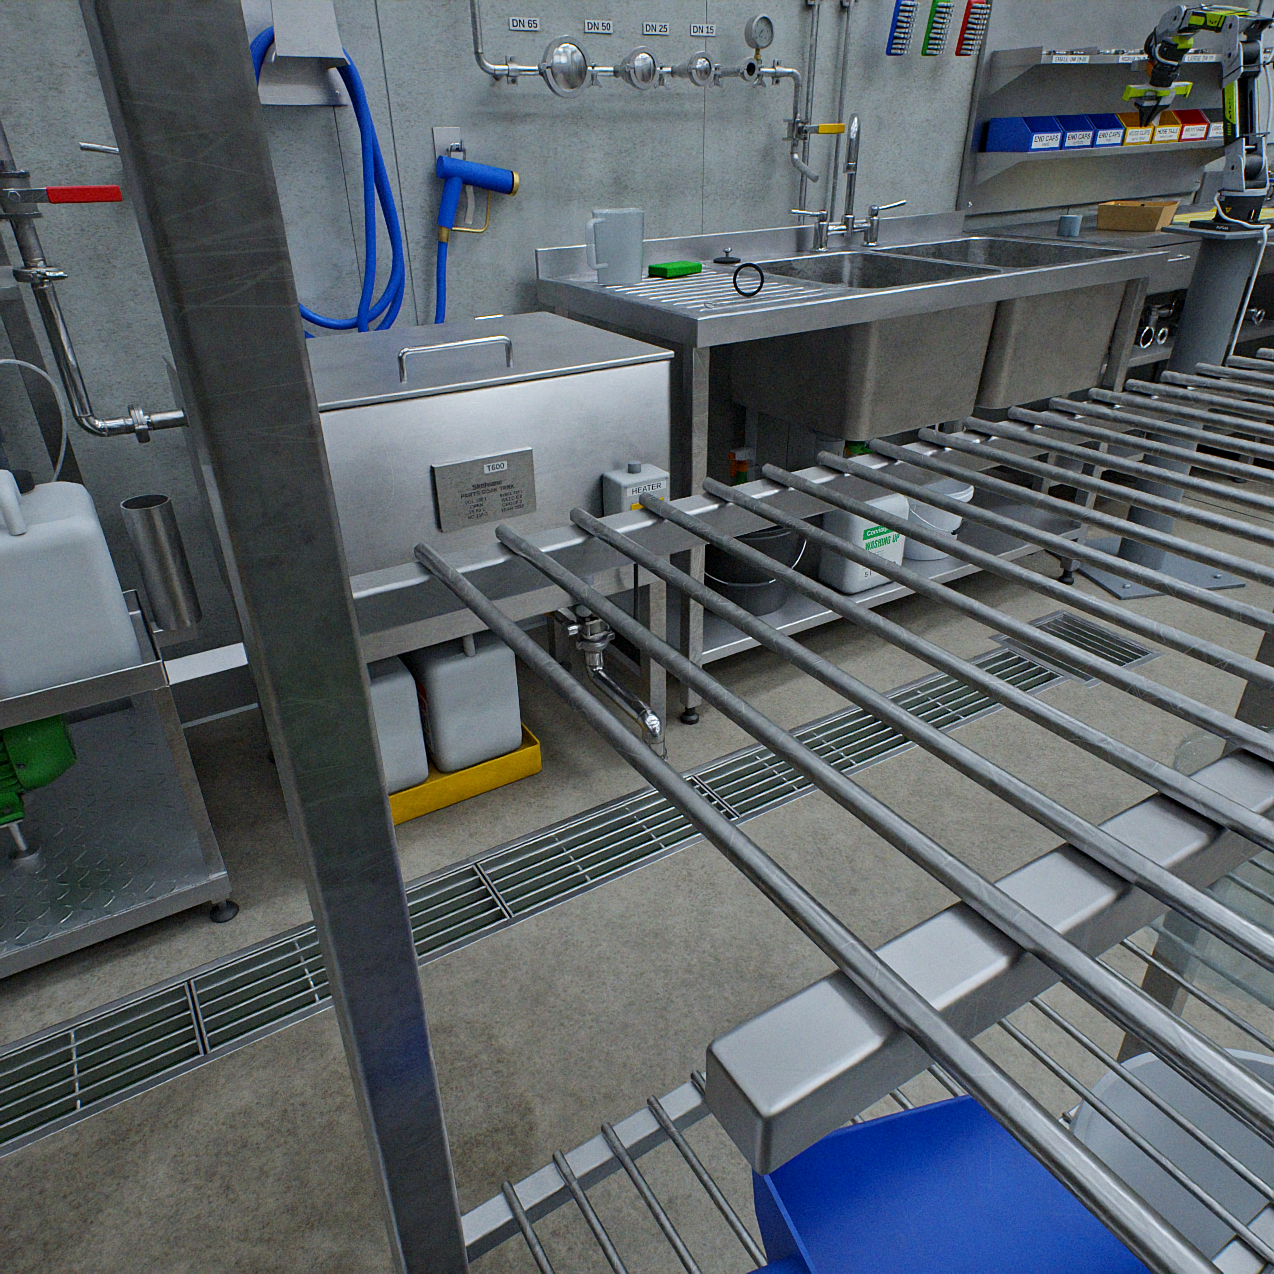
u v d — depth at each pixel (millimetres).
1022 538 319
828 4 2336
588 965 1524
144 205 218
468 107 1994
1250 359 523
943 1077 538
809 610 2229
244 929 1610
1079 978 154
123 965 1548
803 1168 452
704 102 2268
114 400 1870
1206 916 165
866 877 1691
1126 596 2639
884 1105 1303
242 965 1556
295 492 259
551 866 1757
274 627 271
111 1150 1271
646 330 1821
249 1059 1386
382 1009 355
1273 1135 132
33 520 1297
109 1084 1370
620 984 1490
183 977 1522
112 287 1794
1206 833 190
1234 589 2688
